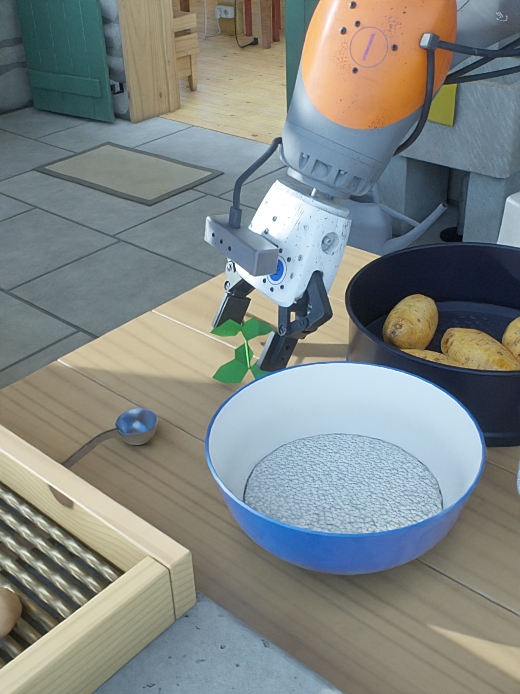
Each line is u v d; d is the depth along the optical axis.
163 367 0.847
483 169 2.456
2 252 2.839
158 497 0.683
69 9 3.820
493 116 2.361
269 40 5.240
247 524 0.566
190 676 0.469
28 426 0.771
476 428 0.609
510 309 0.903
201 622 0.500
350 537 0.522
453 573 0.604
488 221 2.575
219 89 4.489
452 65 0.817
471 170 2.484
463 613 0.574
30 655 0.431
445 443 0.648
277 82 4.568
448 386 0.702
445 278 0.907
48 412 0.789
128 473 0.710
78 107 4.077
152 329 0.912
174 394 0.807
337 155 0.734
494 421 0.709
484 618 0.569
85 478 0.707
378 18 0.688
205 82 4.621
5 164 3.592
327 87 0.719
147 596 0.470
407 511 0.611
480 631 0.561
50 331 2.380
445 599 0.584
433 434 0.661
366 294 0.862
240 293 0.857
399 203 2.770
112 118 3.995
